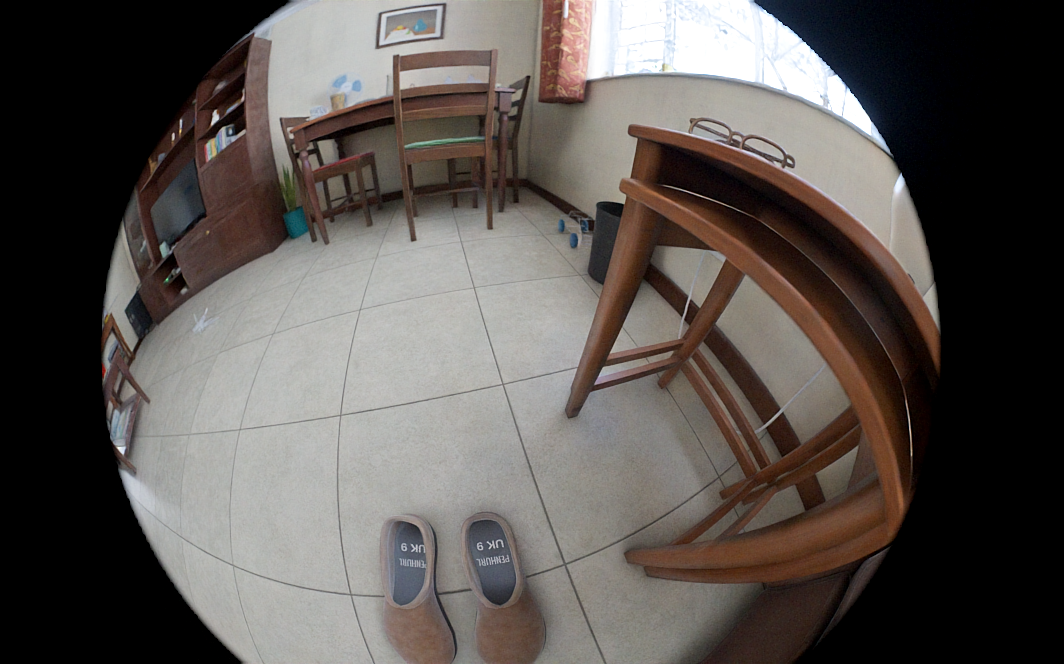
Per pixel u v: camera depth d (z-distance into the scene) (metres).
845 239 0.053
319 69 0.569
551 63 0.691
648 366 0.484
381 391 0.541
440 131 1.394
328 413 0.485
